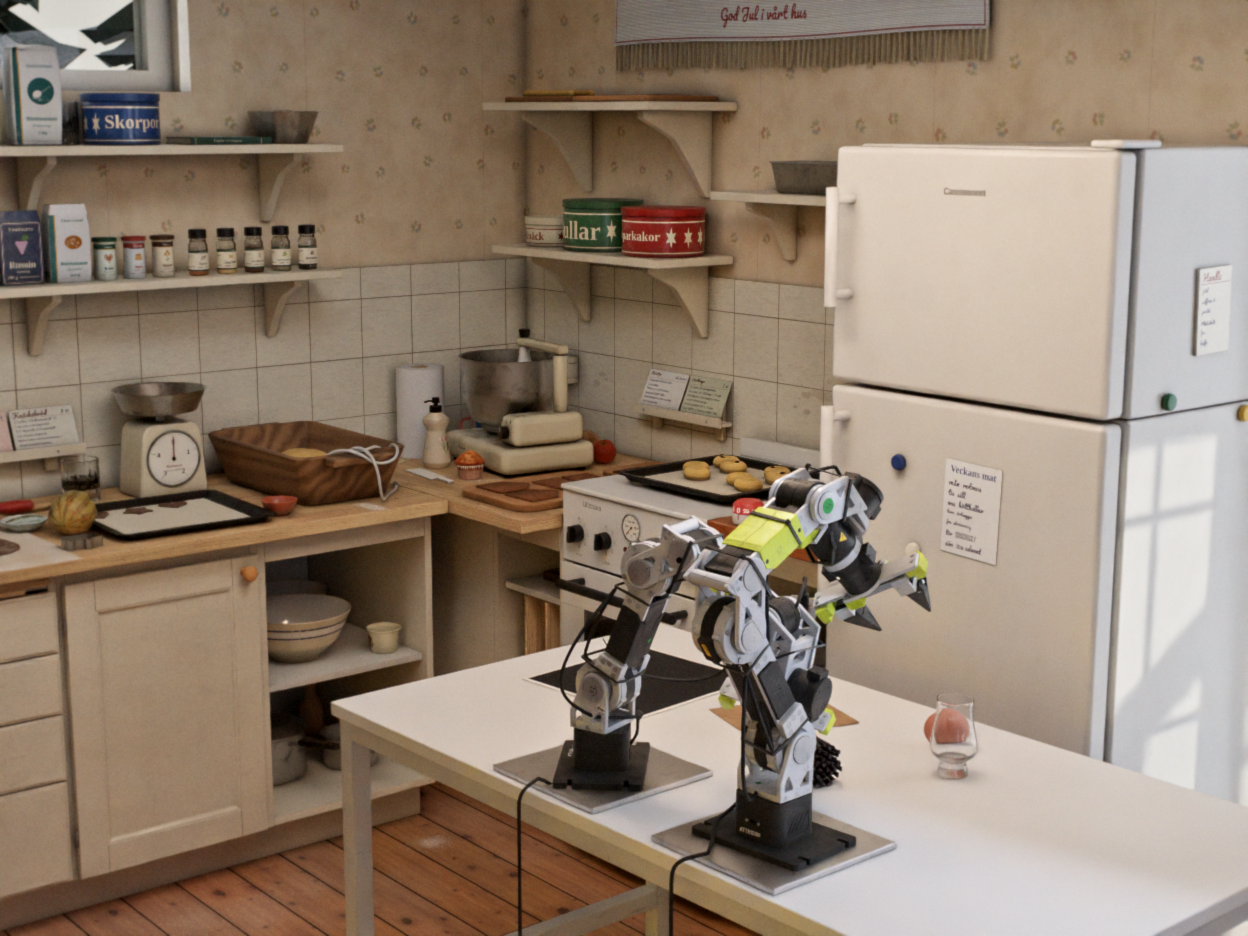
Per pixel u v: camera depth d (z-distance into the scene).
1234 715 3.172
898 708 2.931
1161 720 3.027
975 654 3.060
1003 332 2.933
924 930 2.131
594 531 3.932
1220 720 3.145
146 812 3.850
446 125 4.757
